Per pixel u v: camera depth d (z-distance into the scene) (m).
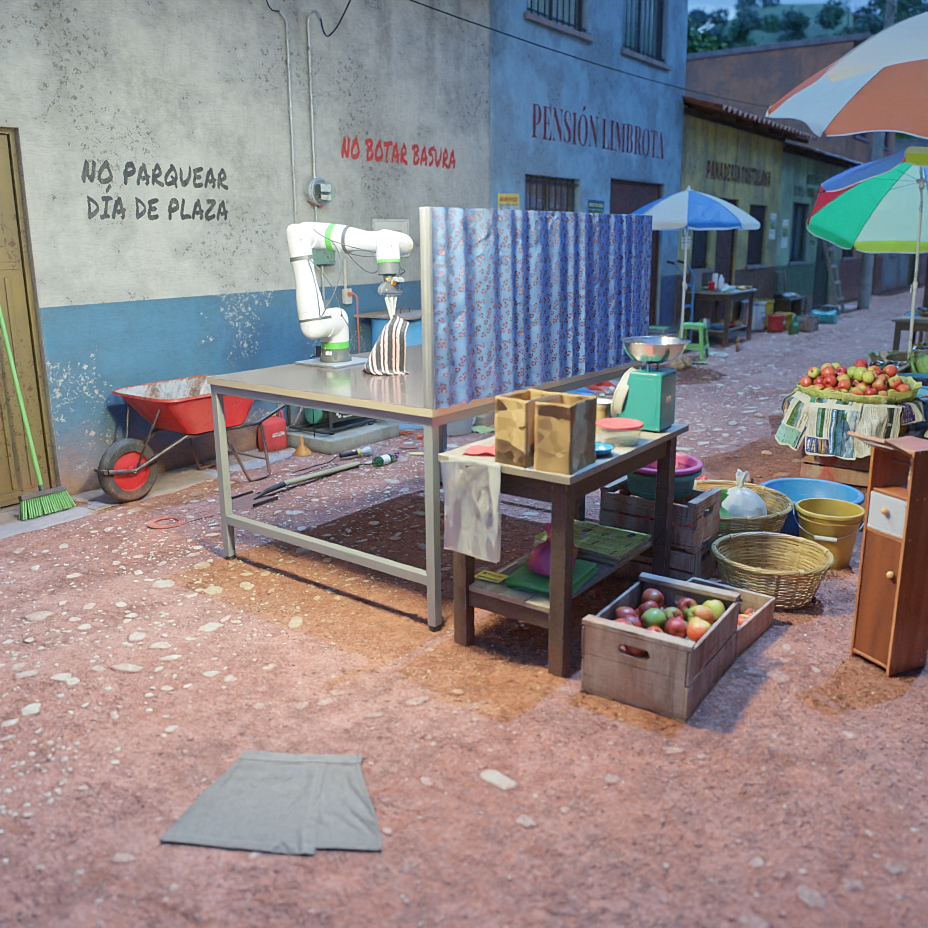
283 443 6.145
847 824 2.160
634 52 9.723
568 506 2.772
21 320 4.753
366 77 6.500
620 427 3.027
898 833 2.121
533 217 3.325
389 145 6.804
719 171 12.336
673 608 2.889
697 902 1.917
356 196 6.602
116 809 2.251
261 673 2.964
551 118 8.621
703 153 11.784
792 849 2.079
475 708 2.731
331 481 5.310
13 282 4.686
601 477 2.971
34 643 3.197
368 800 2.276
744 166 13.111
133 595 3.626
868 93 6.074
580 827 2.171
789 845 2.094
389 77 6.697
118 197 5.031
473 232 3.061
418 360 4.267
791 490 4.525
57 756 2.486
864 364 5.200
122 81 4.945
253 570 3.907
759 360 10.348
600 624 2.731
